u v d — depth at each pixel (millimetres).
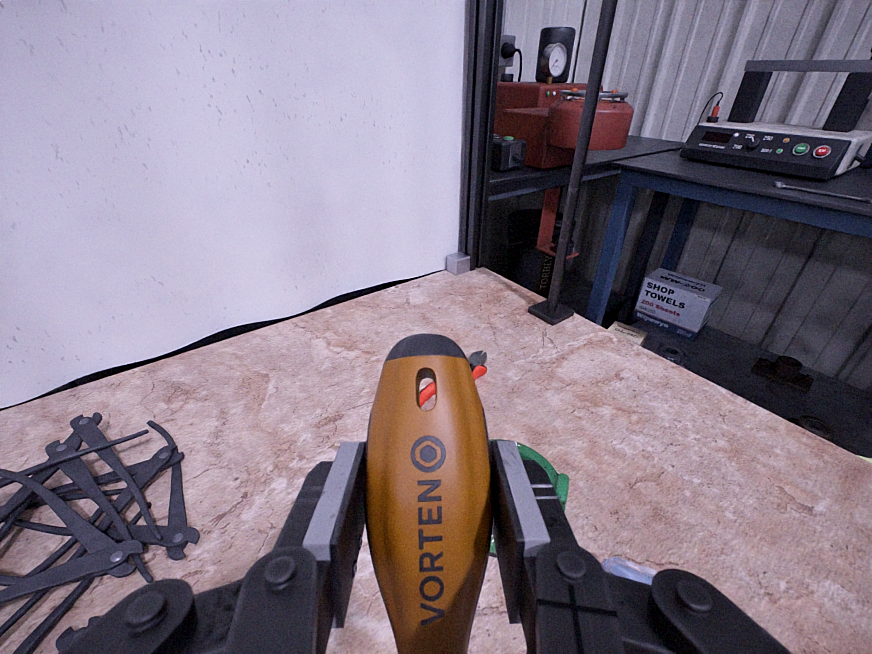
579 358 617
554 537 82
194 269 597
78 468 394
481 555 94
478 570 93
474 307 744
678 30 1543
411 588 88
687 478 437
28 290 485
